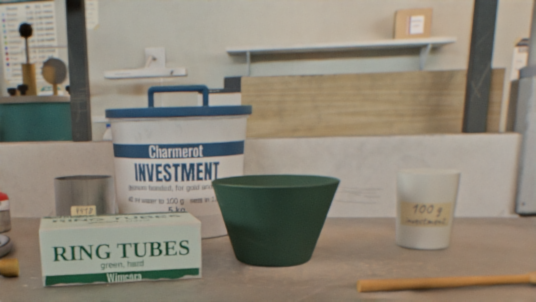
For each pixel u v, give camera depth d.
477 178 1.084
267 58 3.287
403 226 0.851
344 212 1.133
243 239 0.766
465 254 0.812
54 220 0.749
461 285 0.657
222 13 3.267
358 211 1.129
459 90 1.148
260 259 0.766
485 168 1.078
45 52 3.457
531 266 0.742
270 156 1.129
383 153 1.097
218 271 0.759
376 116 1.181
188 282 0.713
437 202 0.821
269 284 0.695
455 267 0.747
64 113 1.421
